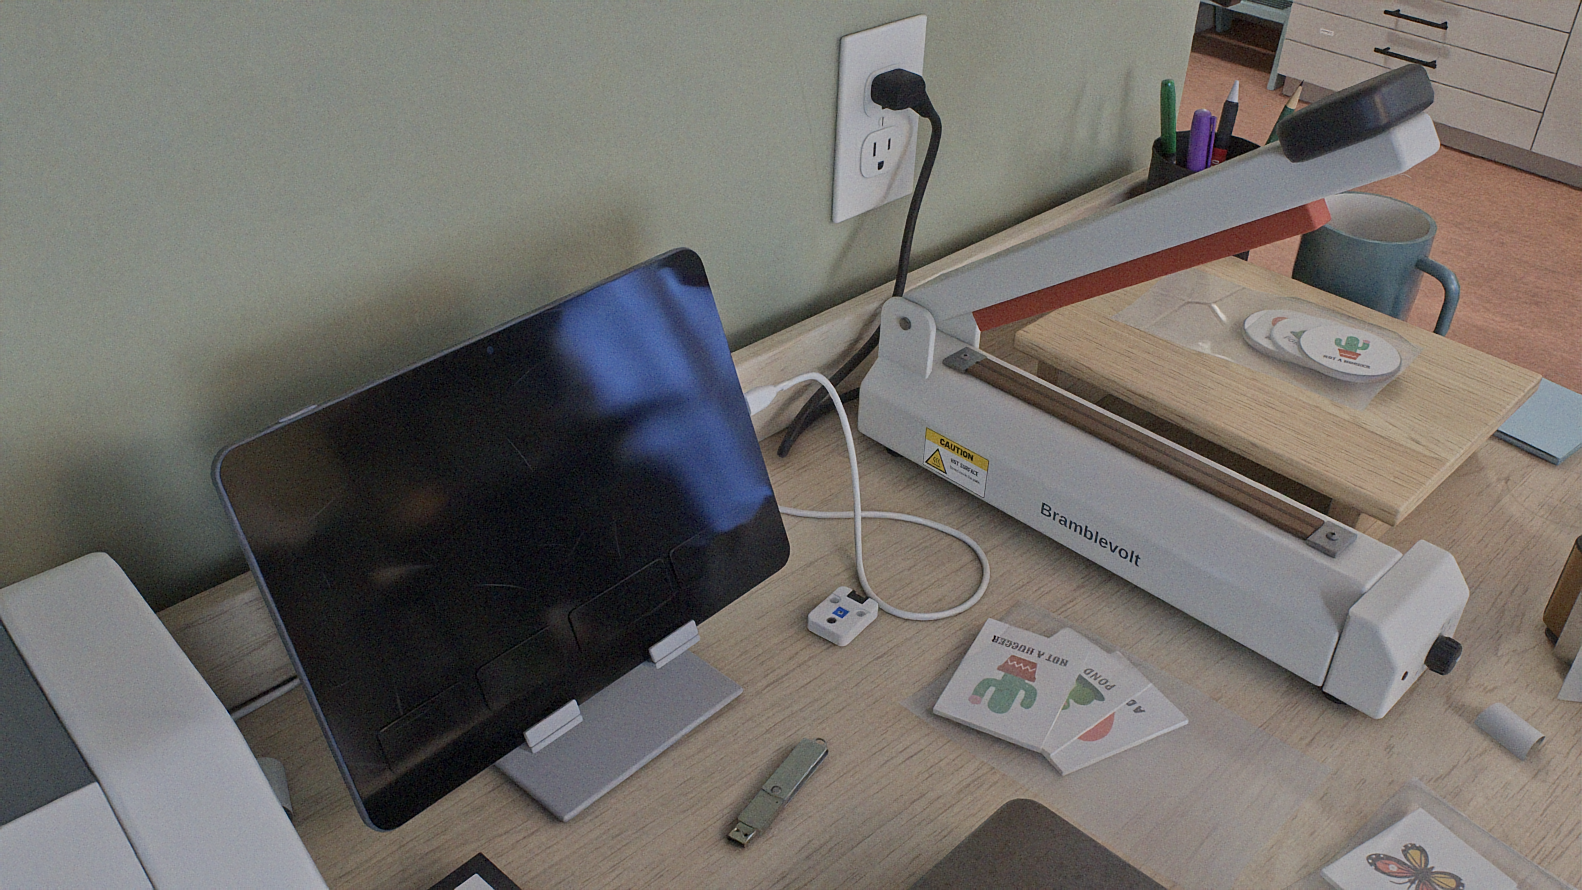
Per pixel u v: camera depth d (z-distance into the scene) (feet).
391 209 2.037
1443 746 2.083
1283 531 2.200
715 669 2.160
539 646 1.943
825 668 2.194
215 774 1.301
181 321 1.882
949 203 3.001
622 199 2.343
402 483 1.796
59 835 1.228
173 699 1.345
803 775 1.984
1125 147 3.411
